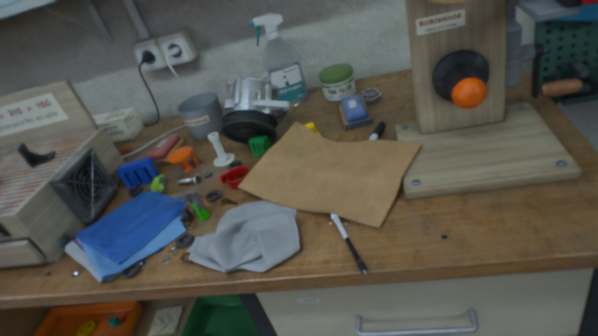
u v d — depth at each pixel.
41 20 1.123
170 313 1.062
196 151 0.991
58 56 1.186
